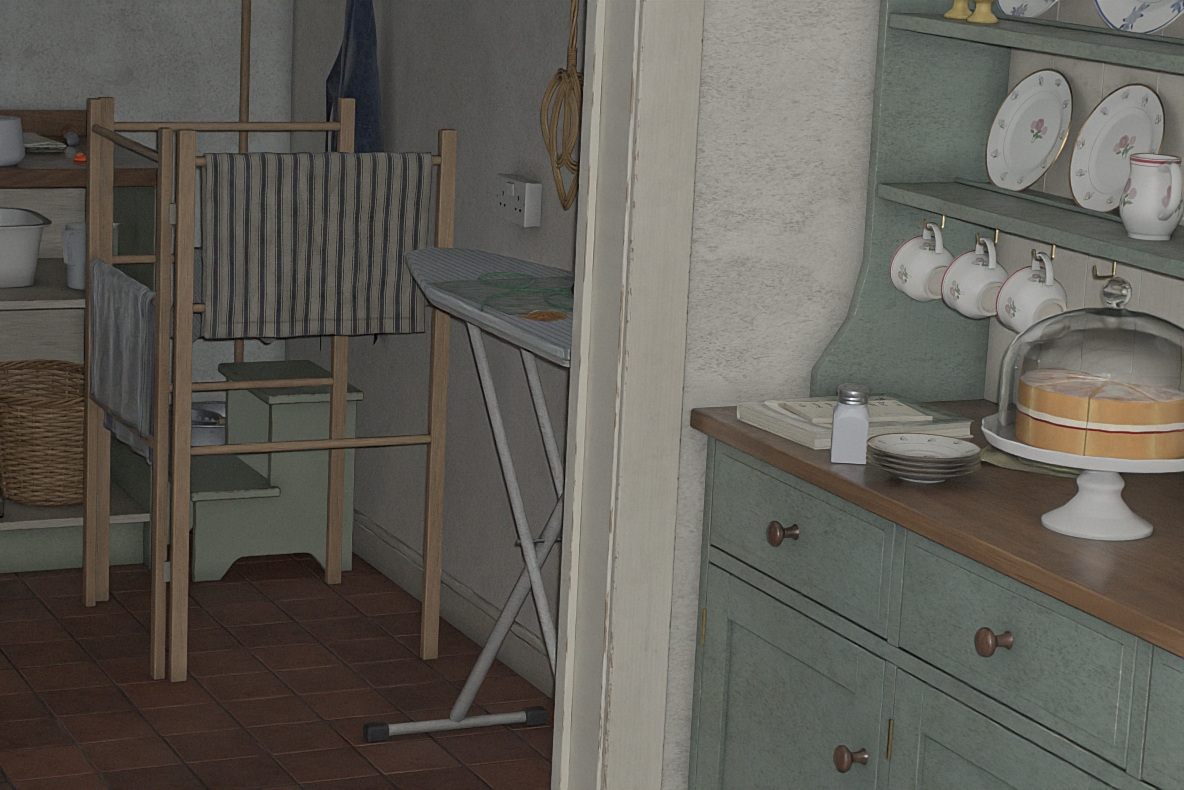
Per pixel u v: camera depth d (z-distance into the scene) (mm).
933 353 3854
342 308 5368
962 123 3796
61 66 6461
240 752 5002
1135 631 2836
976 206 3553
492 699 5379
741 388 3780
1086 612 2918
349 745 5069
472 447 5738
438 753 5048
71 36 6456
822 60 3728
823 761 3508
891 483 3355
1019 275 3465
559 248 5287
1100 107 3588
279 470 6134
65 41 6453
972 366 3886
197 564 6098
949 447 3423
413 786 4867
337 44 6392
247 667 5507
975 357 3885
